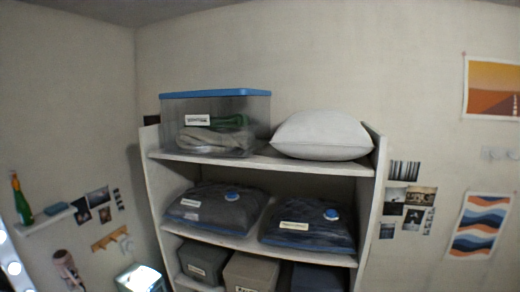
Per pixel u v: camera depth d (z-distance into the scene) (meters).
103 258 0.947
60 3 0.608
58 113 0.736
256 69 0.952
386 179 0.889
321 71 0.876
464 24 0.659
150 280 0.998
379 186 0.539
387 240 0.941
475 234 0.801
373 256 0.978
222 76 1.004
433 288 0.915
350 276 0.736
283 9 0.860
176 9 0.905
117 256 1.040
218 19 0.949
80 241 0.828
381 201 0.914
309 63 0.883
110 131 1.024
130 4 0.772
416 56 0.752
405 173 0.856
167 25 1.031
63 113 0.760
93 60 0.877
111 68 0.989
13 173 0.508
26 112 0.600
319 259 0.652
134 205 1.197
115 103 1.042
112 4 0.736
